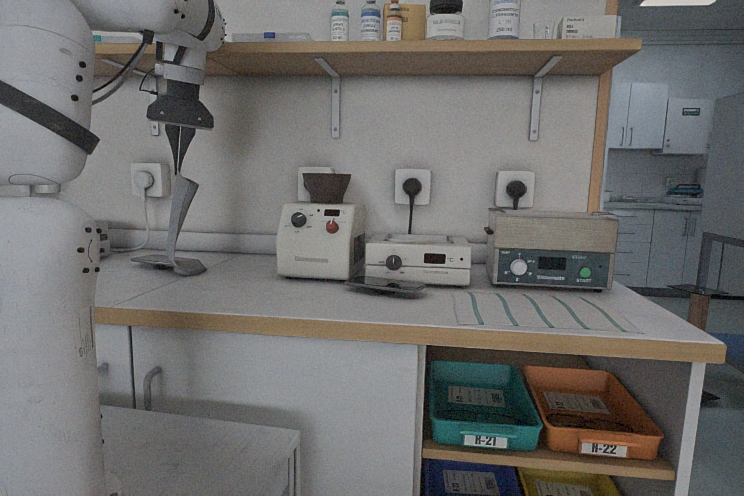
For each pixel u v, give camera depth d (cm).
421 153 119.2
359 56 99.0
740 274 463.2
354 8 115.9
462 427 74.0
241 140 124.3
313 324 71.1
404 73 114.3
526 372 95.2
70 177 45.5
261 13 118.8
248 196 126.4
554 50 91.4
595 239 89.5
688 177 508.0
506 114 115.4
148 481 54.0
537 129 114.3
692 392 68.9
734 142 255.6
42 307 41.1
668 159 507.7
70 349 43.7
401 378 72.1
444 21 98.5
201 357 75.7
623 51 90.6
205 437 63.2
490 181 118.2
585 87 112.3
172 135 96.7
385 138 119.7
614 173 516.4
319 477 76.3
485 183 118.4
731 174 257.0
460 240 99.4
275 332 72.1
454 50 93.5
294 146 122.8
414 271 92.5
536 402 82.4
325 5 116.6
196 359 75.8
